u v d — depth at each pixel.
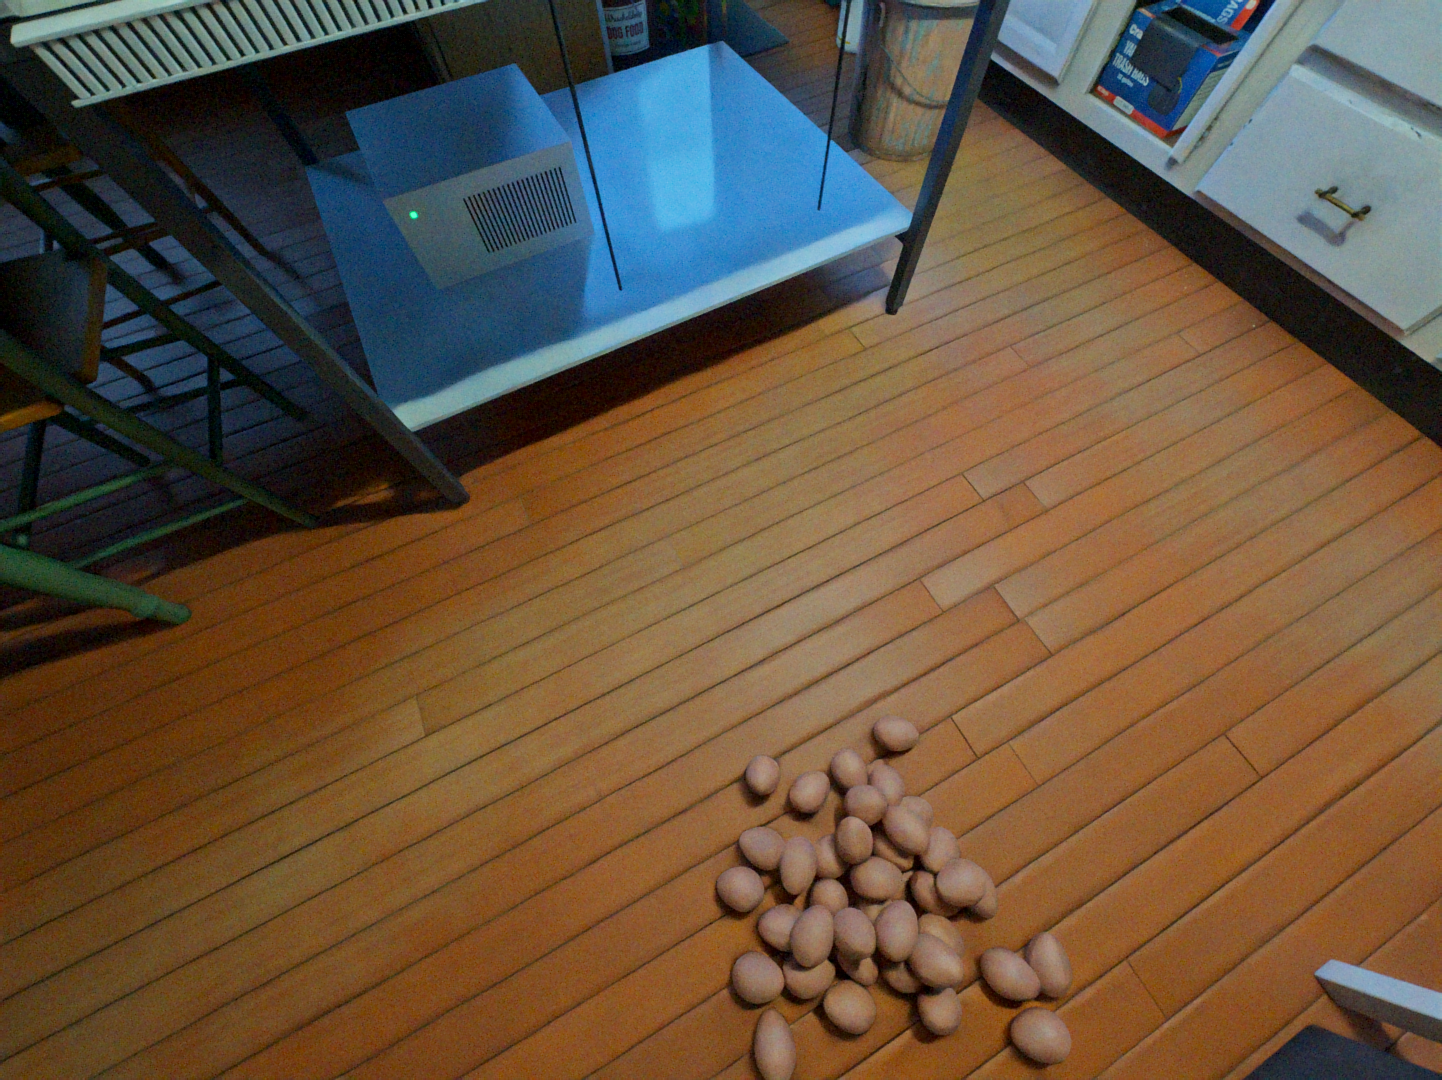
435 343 1.045
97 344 0.780
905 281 1.269
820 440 1.202
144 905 0.847
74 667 1.015
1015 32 1.507
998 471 1.157
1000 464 1.164
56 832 0.895
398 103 1.068
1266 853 0.848
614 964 0.802
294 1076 0.755
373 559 1.099
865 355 1.307
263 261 1.504
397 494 1.165
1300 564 1.050
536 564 1.086
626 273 1.119
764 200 1.213
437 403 0.980
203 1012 0.788
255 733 0.956
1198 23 1.299
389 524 1.133
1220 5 1.241
